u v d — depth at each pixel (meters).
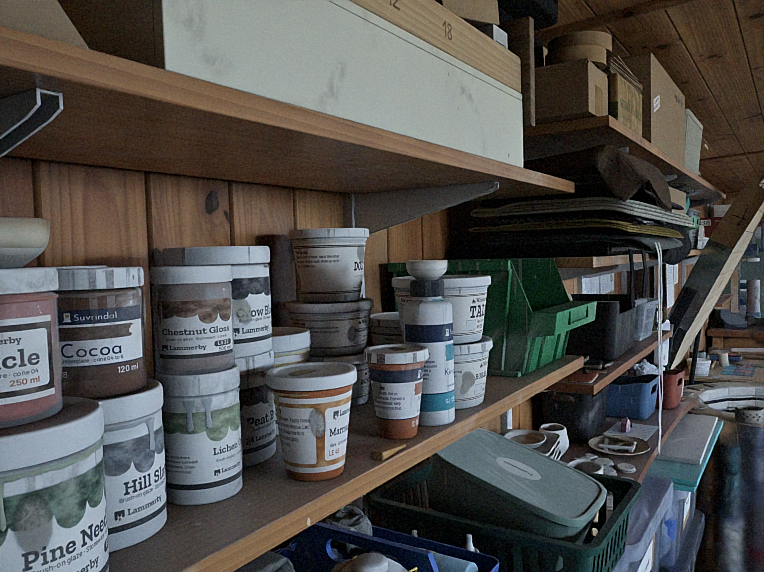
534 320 0.864
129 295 0.400
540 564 0.815
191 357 0.450
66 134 0.433
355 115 0.505
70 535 0.311
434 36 0.618
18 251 0.313
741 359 3.855
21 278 0.307
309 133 0.455
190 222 0.688
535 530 0.809
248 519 0.431
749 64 1.645
